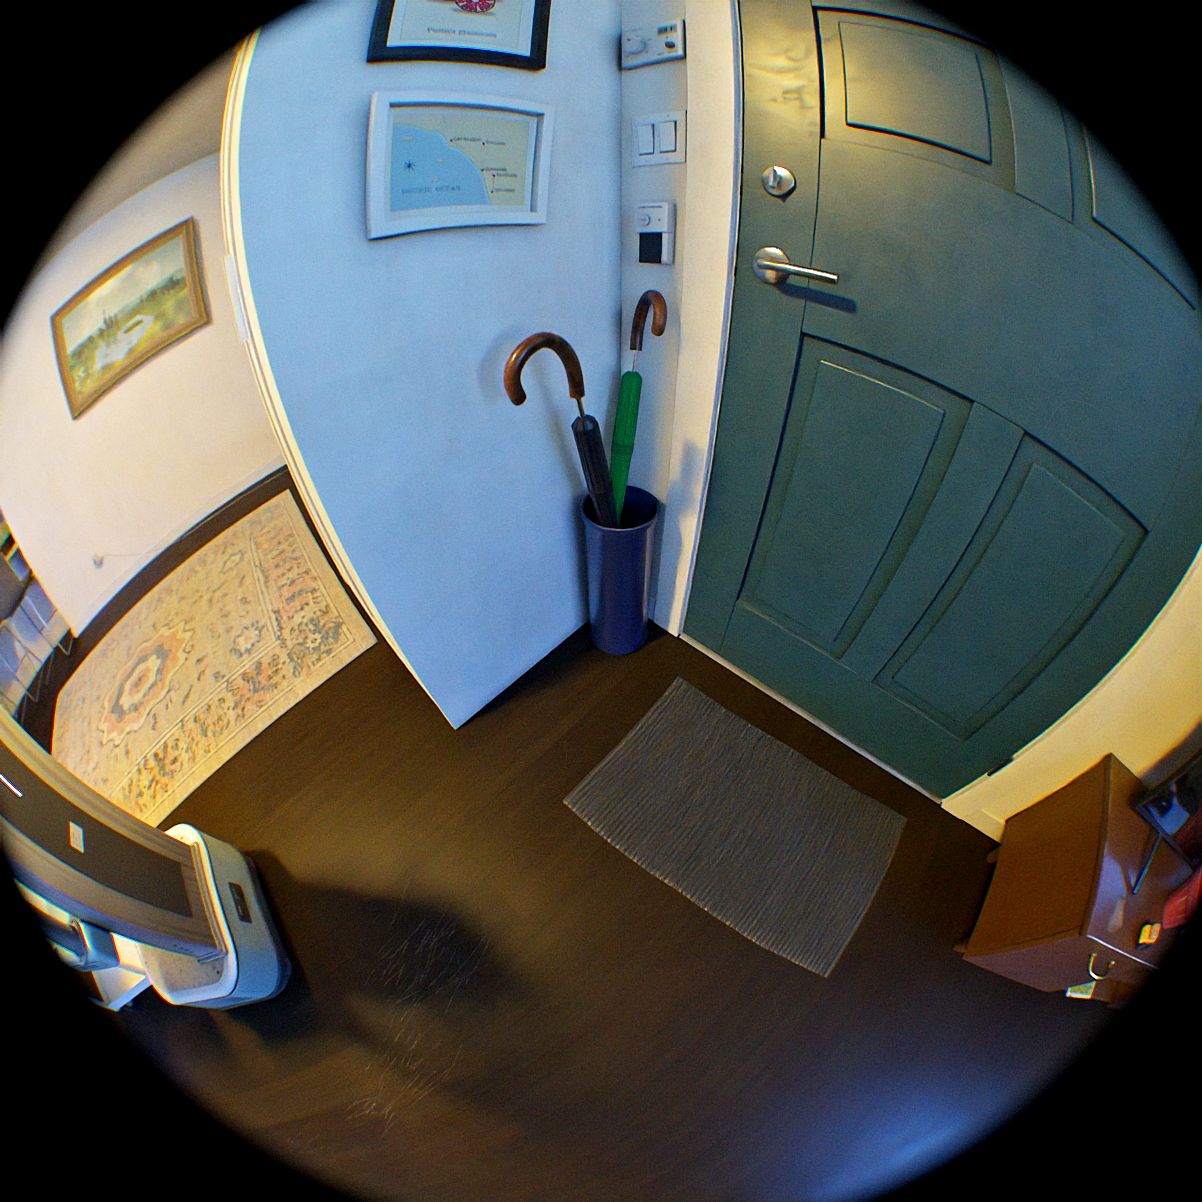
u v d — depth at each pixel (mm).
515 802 851
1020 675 505
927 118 139
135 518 1324
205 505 1770
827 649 849
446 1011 484
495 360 573
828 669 861
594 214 518
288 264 262
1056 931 197
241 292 377
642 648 1161
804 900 661
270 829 706
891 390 473
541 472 787
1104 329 154
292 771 836
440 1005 492
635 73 300
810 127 262
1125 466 218
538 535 875
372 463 508
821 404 569
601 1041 465
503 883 715
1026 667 490
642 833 801
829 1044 392
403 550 625
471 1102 312
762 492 746
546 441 753
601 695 1056
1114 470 238
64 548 821
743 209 429
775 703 1026
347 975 493
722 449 753
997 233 204
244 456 1889
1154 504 187
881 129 203
